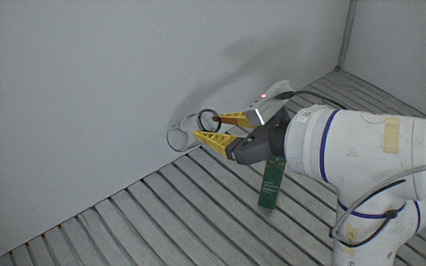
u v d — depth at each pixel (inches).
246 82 31.89
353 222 14.22
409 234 14.62
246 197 26.97
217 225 24.69
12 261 20.42
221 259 22.44
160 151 28.27
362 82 43.23
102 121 22.24
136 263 21.74
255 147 17.43
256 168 29.67
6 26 14.04
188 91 26.89
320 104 16.89
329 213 25.50
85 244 22.59
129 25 19.79
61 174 21.77
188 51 24.58
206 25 24.40
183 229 24.30
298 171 16.38
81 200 24.41
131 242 23.11
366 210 13.55
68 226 23.75
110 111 22.32
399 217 13.56
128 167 26.45
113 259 21.80
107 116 22.35
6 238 20.32
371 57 41.08
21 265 20.25
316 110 16.17
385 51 38.86
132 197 27.19
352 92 40.87
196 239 24.14
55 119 19.34
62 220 23.88
